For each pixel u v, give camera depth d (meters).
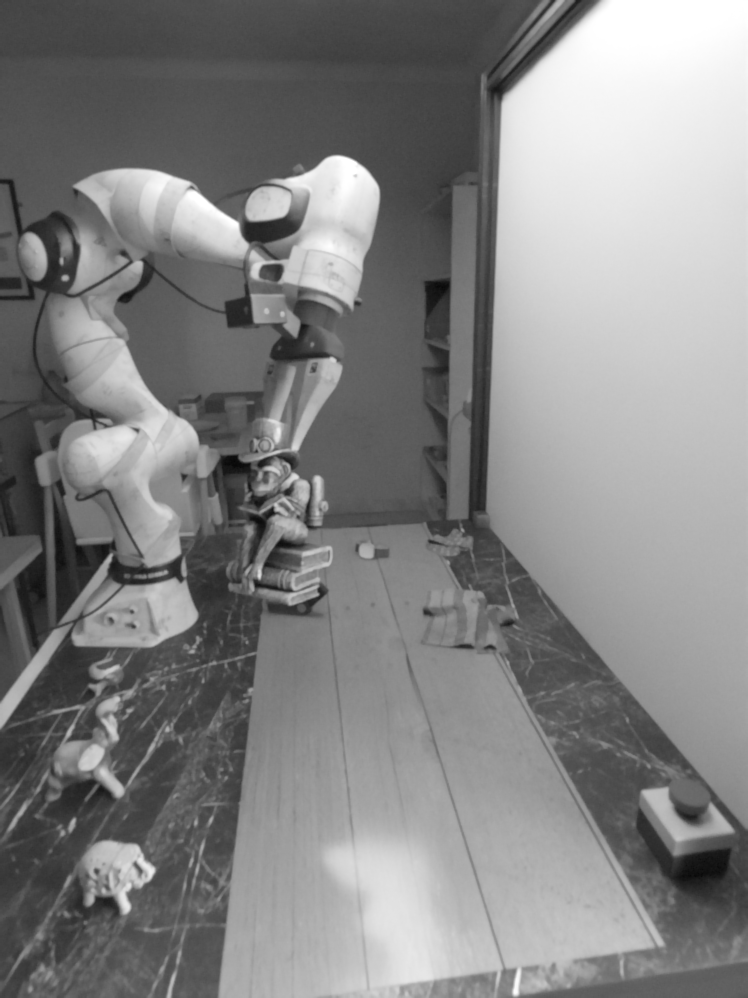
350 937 0.590
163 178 0.864
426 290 3.499
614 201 0.909
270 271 0.744
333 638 1.111
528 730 0.866
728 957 0.567
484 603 1.190
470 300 2.857
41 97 3.108
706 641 0.754
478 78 3.242
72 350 1.006
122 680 1.001
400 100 3.291
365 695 0.950
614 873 0.650
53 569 1.990
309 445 3.817
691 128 0.727
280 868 0.663
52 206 3.262
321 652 1.068
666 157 0.778
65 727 0.893
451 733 0.863
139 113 3.177
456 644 1.071
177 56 3.048
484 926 0.598
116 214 0.873
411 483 3.970
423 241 3.488
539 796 0.752
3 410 2.785
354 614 1.194
